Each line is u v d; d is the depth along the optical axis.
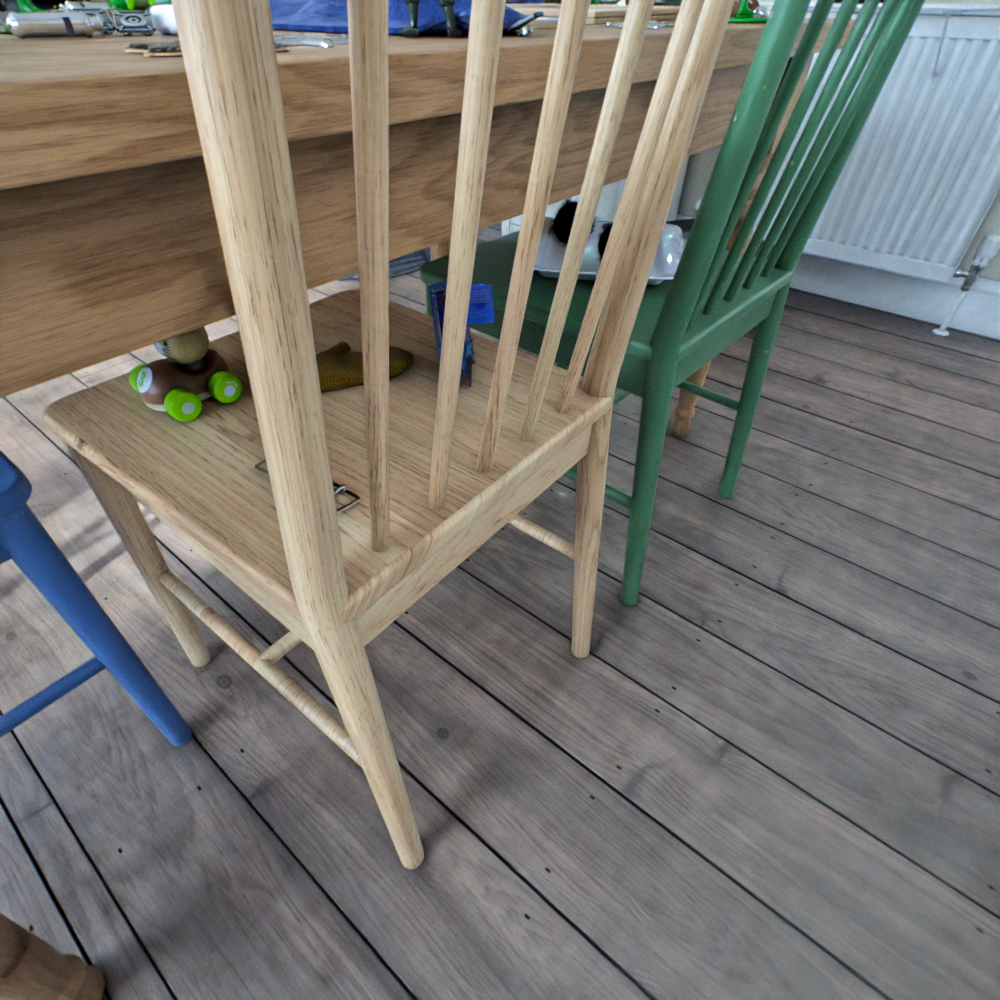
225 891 0.660
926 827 0.718
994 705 0.843
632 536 0.880
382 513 0.405
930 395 1.495
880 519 1.140
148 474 0.506
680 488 1.205
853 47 0.592
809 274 1.981
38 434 1.330
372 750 0.506
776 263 0.899
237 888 0.662
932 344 1.716
